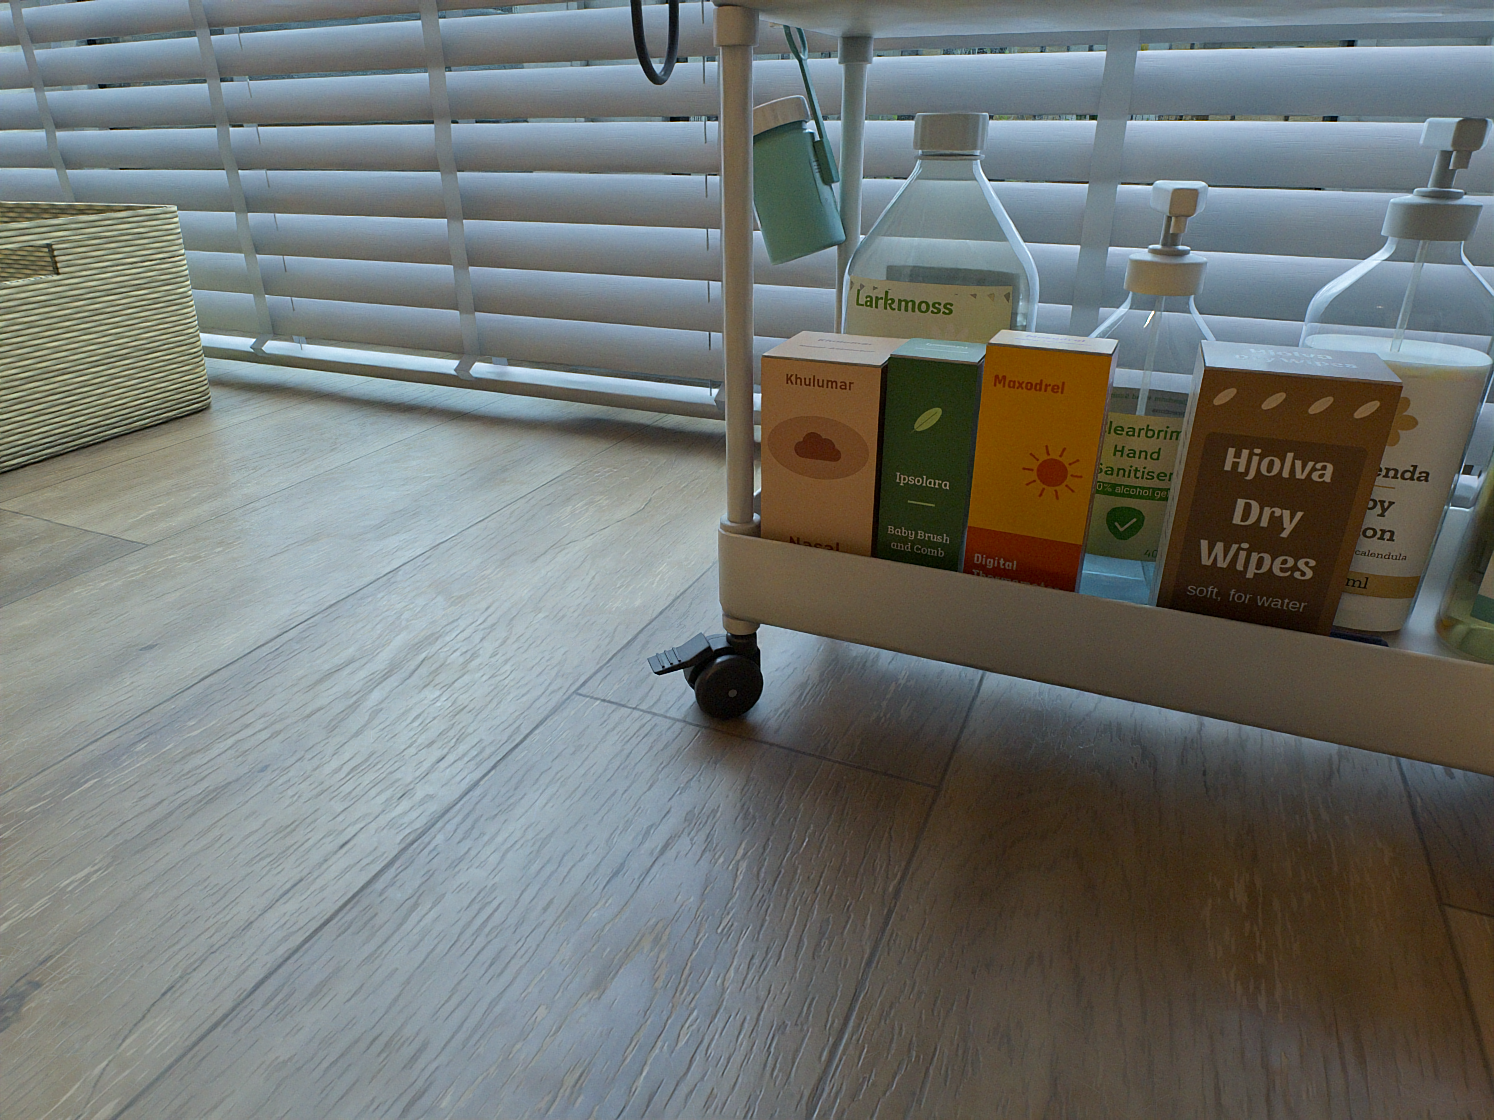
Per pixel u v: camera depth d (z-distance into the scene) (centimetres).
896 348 40.1
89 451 85.1
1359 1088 28.3
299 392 103.0
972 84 67.1
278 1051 29.8
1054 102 64.8
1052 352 34.8
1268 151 61.6
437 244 91.6
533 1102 28.3
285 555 64.2
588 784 41.9
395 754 44.0
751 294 38.8
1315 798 40.5
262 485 76.7
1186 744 44.2
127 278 86.3
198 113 96.9
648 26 75.2
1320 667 34.2
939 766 42.9
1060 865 37.1
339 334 100.6
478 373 94.8
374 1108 28.1
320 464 81.2
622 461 81.2
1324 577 34.3
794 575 42.1
